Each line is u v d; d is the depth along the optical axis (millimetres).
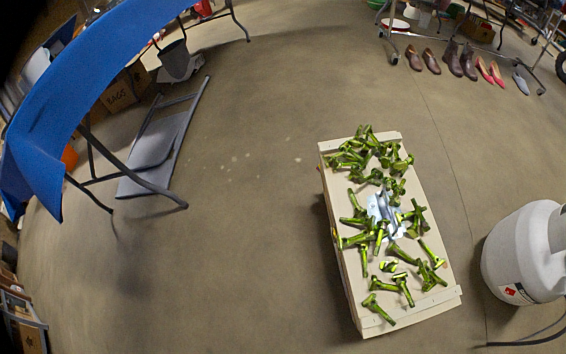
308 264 668
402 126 914
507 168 837
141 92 1140
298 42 1275
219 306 599
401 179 468
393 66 1134
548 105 1149
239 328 573
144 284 602
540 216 402
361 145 475
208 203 752
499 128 950
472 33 1490
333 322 594
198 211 738
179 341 530
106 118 1093
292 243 696
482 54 1367
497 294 519
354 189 457
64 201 746
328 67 1112
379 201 438
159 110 1024
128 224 703
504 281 472
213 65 1200
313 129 898
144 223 709
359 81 1052
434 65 1110
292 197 764
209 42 1424
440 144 877
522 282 404
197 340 541
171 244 678
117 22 194
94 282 562
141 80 1106
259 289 630
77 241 636
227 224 719
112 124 1036
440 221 729
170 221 717
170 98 1069
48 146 120
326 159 468
